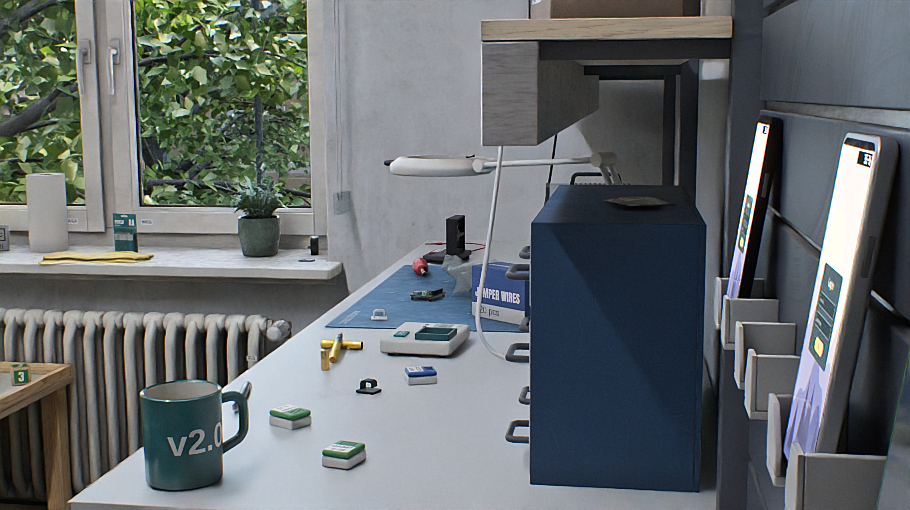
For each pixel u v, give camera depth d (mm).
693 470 1125
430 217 3099
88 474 3275
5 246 3393
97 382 3216
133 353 3146
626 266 1106
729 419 1006
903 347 413
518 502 1104
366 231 3133
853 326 430
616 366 1122
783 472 501
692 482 1127
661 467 1129
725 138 1427
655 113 2966
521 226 3064
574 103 1644
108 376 3157
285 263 3125
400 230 3118
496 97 992
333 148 3114
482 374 1604
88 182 3472
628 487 1137
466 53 3020
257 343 3088
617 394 1126
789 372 591
